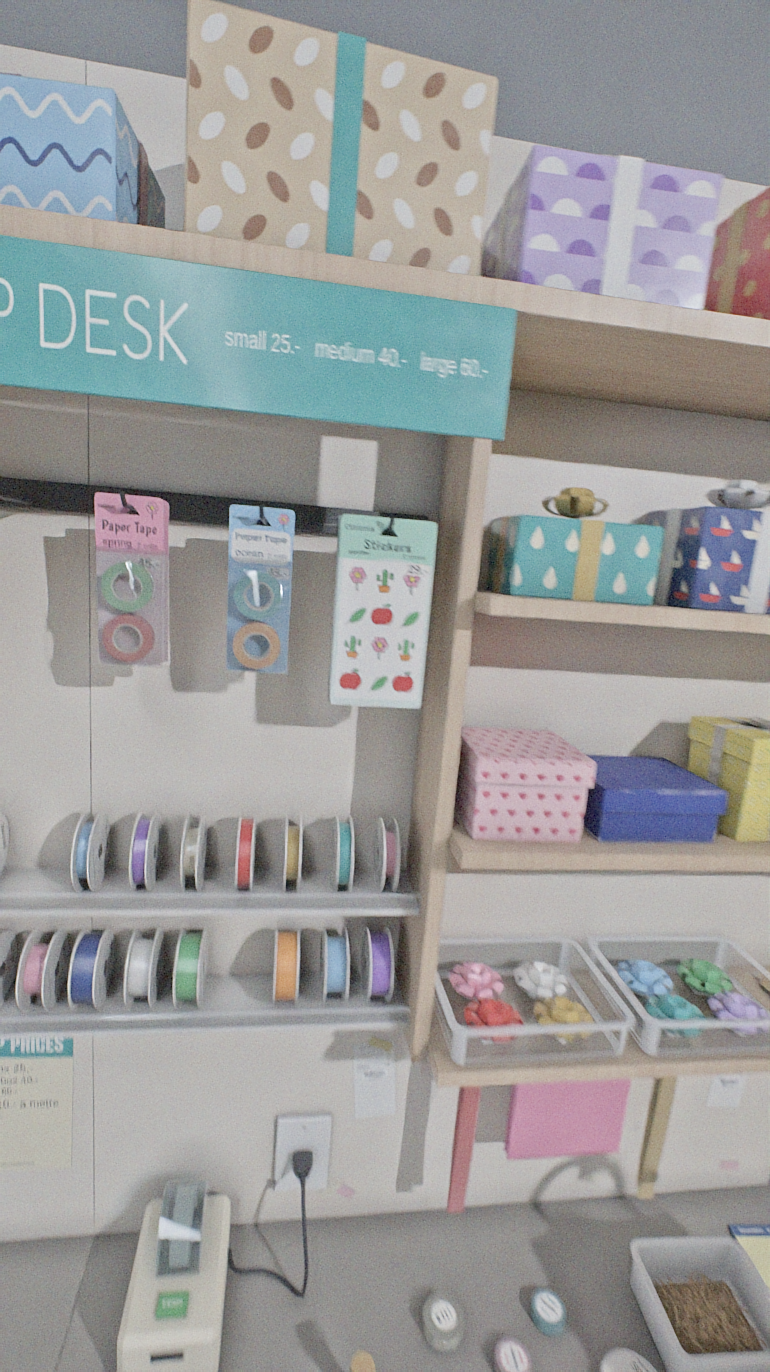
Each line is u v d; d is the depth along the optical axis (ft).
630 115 2.418
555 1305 2.758
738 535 2.190
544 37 2.328
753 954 3.139
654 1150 2.922
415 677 2.207
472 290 1.692
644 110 2.421
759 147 2.504
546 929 2.949
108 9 2.136
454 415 1.730
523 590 2.138
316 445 2.397
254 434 2.360
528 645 2.667
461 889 2.848
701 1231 3.176
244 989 2.687
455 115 1.702
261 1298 2.742
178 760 2.560
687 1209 3.283
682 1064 2.466
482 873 2.847
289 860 2.440
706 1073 2.490
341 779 2.670
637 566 2.155
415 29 2.268
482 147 1.732
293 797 2.657
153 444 2.320
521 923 2.925
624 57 2.376
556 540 2.115
